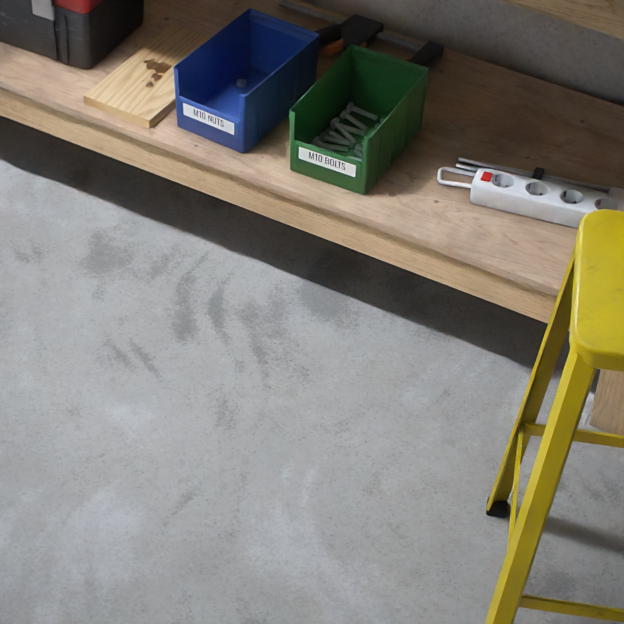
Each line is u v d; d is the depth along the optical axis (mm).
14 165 3128
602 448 2636
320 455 2599
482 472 2586
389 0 3115
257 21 2889
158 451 2591
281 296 2879
